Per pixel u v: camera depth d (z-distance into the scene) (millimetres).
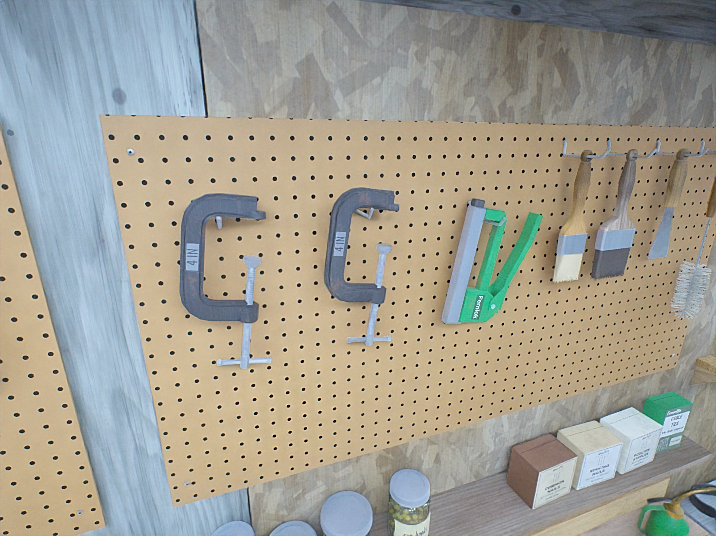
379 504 818
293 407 646
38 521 555
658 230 753
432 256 653
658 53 719
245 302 508
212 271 535
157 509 640
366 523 669
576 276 706
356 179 567
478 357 760
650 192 789
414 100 585
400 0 565
